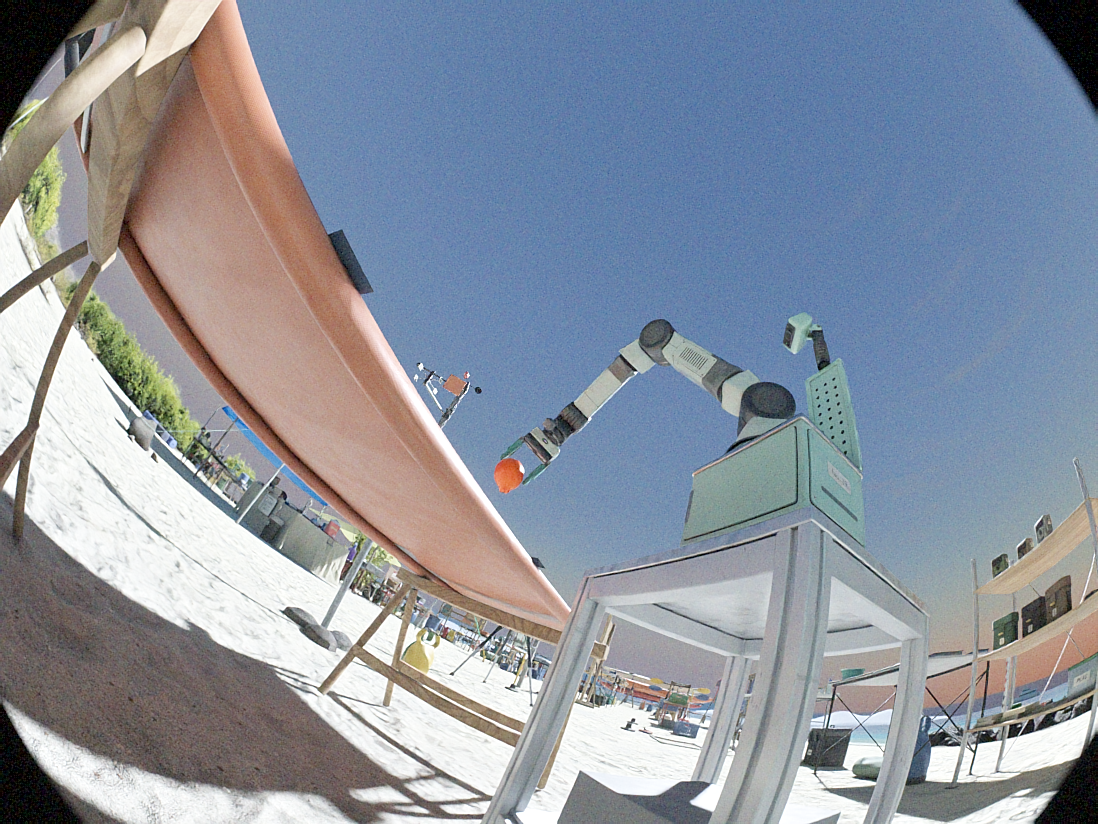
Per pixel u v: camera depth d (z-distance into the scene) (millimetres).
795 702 186
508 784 378
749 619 525
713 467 648
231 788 192
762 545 310
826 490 443
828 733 1902
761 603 452
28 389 369
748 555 319
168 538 1011
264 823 172
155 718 190
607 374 1033
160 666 310
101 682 139
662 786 377
